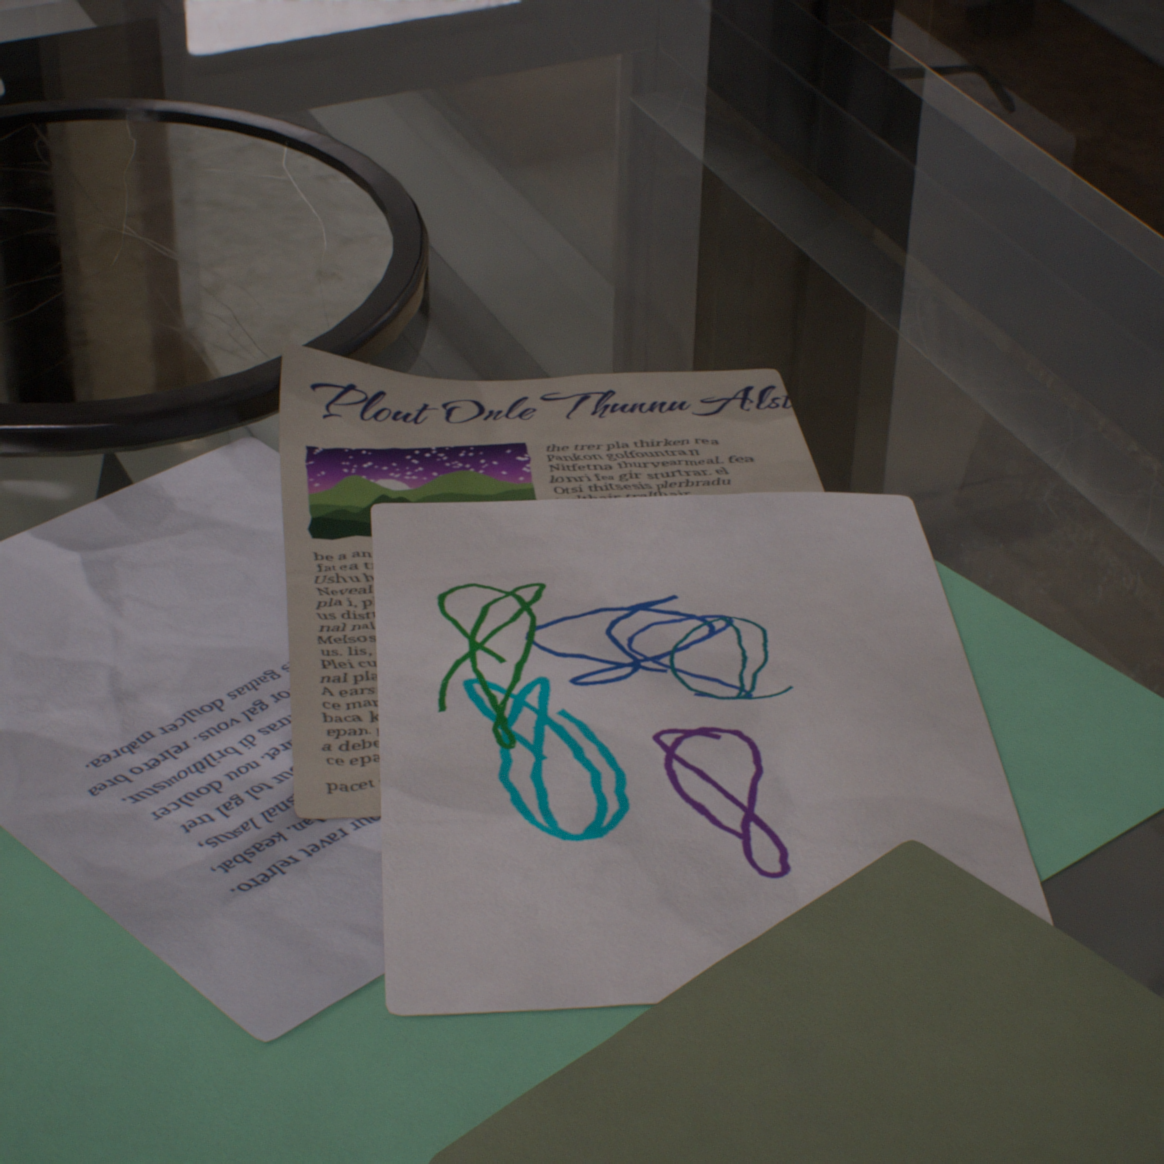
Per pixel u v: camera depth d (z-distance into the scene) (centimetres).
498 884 38.5
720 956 37.4
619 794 40.1
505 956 37.3
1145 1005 36.7
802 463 48.0
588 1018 36.4
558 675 42.5
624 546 45.6
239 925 37.8
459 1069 35.6
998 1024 36.3
